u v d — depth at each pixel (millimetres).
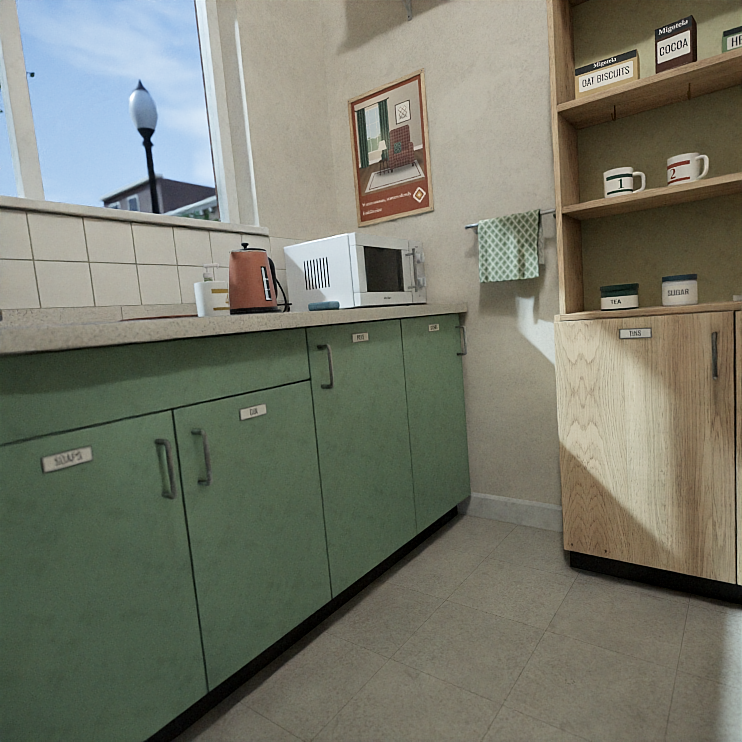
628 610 1415
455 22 1925
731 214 1483
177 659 1029
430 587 1620
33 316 1348
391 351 1654
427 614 1477
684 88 1422
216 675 1105
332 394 1418
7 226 1312
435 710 1118
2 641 788
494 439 2063
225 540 1125
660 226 1593
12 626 799
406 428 1725
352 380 1490
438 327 1904
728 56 1264
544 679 1183
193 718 1137
